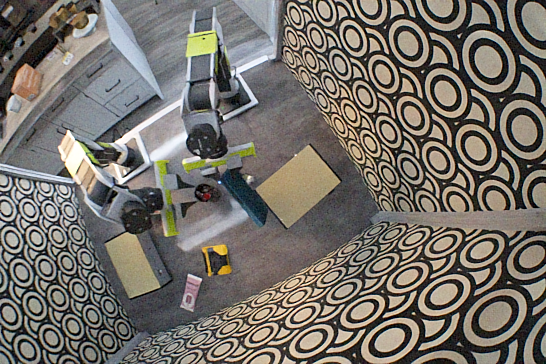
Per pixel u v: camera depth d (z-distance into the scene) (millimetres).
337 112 781
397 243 545
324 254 821
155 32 2019
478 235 298
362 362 231
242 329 550
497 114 213
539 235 141
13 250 401
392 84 442
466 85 253
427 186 488
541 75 100
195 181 889
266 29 1895
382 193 755
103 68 1148
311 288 611
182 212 509
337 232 834
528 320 70
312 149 779
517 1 78
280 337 426
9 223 429
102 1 1085
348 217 842
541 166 145
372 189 820
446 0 193
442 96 321
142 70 1521
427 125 400
